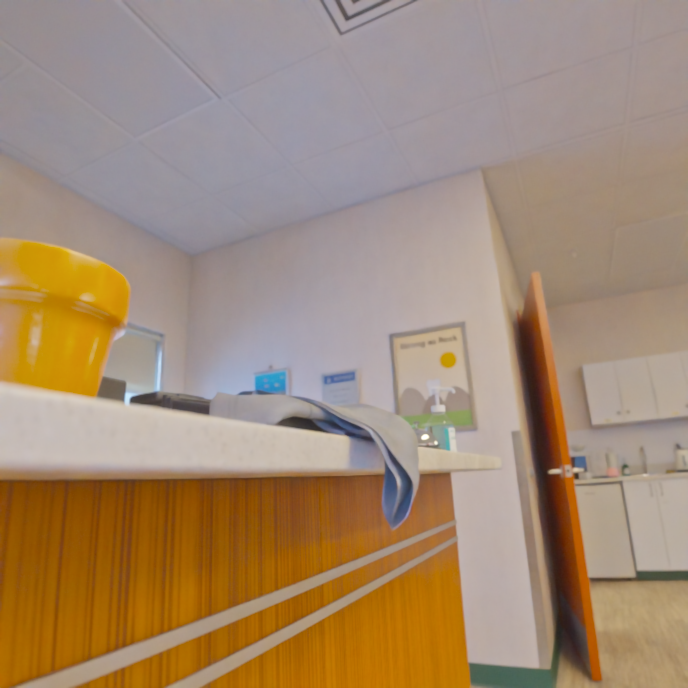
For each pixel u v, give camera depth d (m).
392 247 3.004
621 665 2.300
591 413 4.668
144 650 0.335
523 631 2.190
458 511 2.455
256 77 2.142
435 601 0.960
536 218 3.470
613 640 2.657
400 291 2.906
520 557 2.274
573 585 2.457
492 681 2.191
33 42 1.869
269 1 1.787
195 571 0.397
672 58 2.092
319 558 0.581
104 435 0.192
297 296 3.244
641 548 3.998
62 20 1.788
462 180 2.895
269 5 1.803
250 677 0.433
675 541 3.900
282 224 3.408
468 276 2.734
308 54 2.035
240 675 0.422
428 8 1.842
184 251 3.717
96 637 0.306
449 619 1.029
